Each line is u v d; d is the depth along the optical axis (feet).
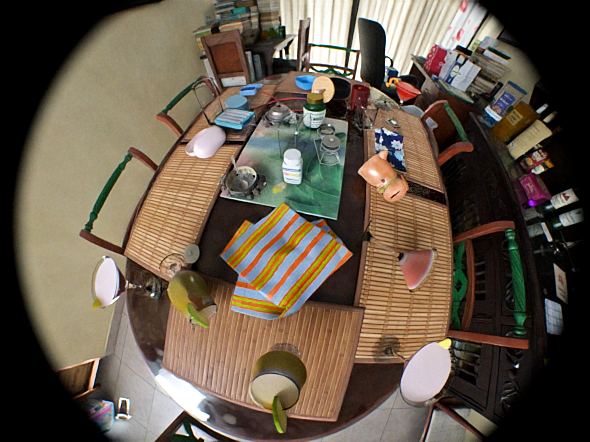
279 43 3.338
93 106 1.596
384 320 1.064
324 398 0.848
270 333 1.057
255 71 3.909
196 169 1.591
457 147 1.615
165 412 2.133
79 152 1.648
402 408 2.248
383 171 1.256
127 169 2.914
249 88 2.150
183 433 1.956
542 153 1.290
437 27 2.774
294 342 1.032
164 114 1.826
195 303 0.868
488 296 1.675
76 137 1.513
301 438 0.719
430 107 2.180
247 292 1.154
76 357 1.631
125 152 2.704
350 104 1.898
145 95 2.583
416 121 1.932
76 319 1.786
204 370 0.915
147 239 1.312
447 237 1.281
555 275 0.932
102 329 2.377
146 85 2.469
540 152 1.321
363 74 4.180
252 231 1.322
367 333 1.037
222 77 3.825
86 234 1.112
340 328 1.059
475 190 2.439
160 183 1.554
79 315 1.863
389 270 1.202
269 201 1.411
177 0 1.839
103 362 2.402
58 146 1.278
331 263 1.180
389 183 1.270
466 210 2.917
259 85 2.225
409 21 2.883
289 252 1.204
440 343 0.547
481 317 1.660
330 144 1.365
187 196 1.471
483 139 2.128
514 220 1.465
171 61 2.728
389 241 1.287
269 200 1.414
